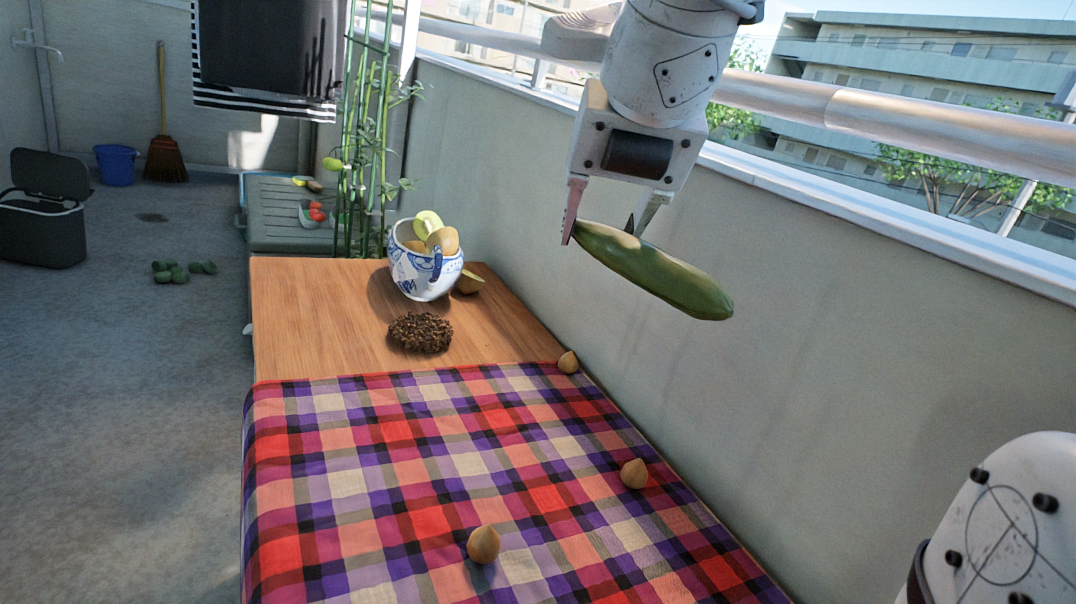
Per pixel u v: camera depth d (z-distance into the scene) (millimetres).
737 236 588
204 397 1687
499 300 984
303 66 1580
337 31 1590
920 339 432
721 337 608
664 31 301
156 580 1151
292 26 1518
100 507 1276
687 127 360
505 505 543
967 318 404
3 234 2105
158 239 2606
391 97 1060
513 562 484
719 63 319
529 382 755
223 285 2339
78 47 2924
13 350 1697
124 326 1929
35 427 1447
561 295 905
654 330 705
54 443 1413
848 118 536
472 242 1242
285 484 508
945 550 236
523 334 884
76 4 2846
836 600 492
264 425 571
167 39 3071
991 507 214
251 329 1714
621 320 765
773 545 550
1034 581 188
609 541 529
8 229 2096
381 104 1056
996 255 400
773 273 549
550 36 351
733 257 593
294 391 633
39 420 1471
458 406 673
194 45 1656
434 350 782
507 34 1214
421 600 434
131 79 3081
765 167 640
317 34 1560
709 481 624
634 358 740
